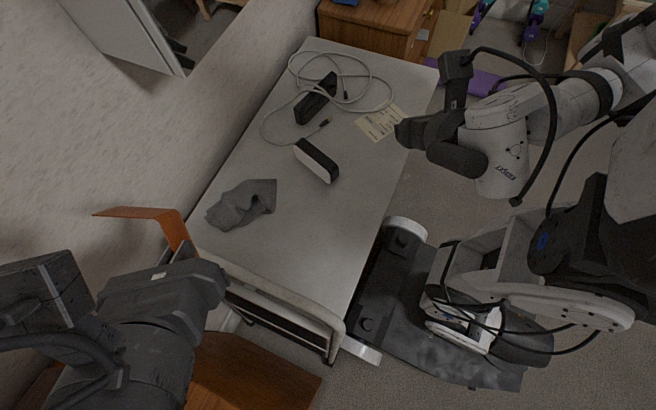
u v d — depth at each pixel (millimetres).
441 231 1470
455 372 1084
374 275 1213
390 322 1161
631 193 263
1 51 341
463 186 1558
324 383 1241
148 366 211
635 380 1189
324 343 767
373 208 716
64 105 419
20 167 398
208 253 568
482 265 675
